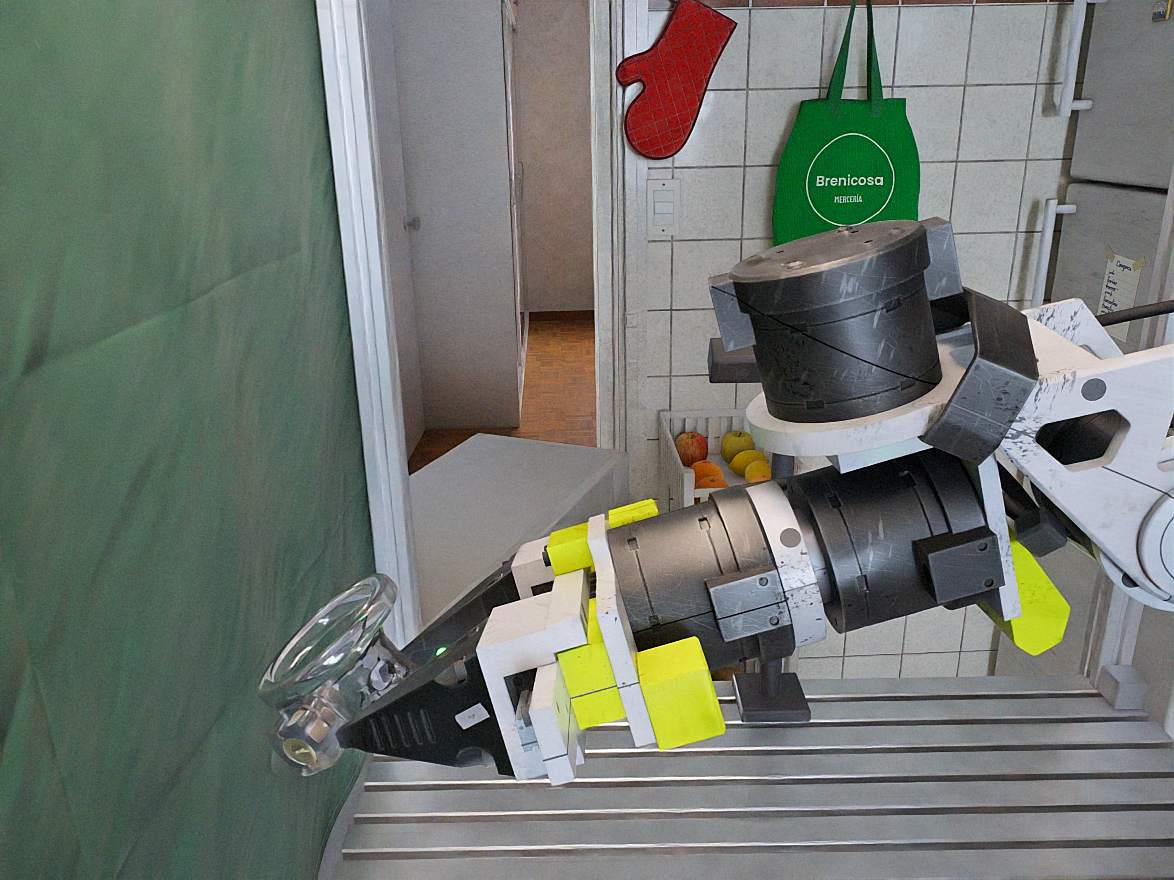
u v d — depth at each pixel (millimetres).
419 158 3966
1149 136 1638
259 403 550
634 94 1846
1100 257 1796
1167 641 1632
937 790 714
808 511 308
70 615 348
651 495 2145
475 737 263
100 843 364
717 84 1851
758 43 1829
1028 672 2125
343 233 695
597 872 643
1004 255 1992
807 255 285
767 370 294
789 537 297
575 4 5991
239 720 498
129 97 391
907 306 274
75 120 352
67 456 348
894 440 273
